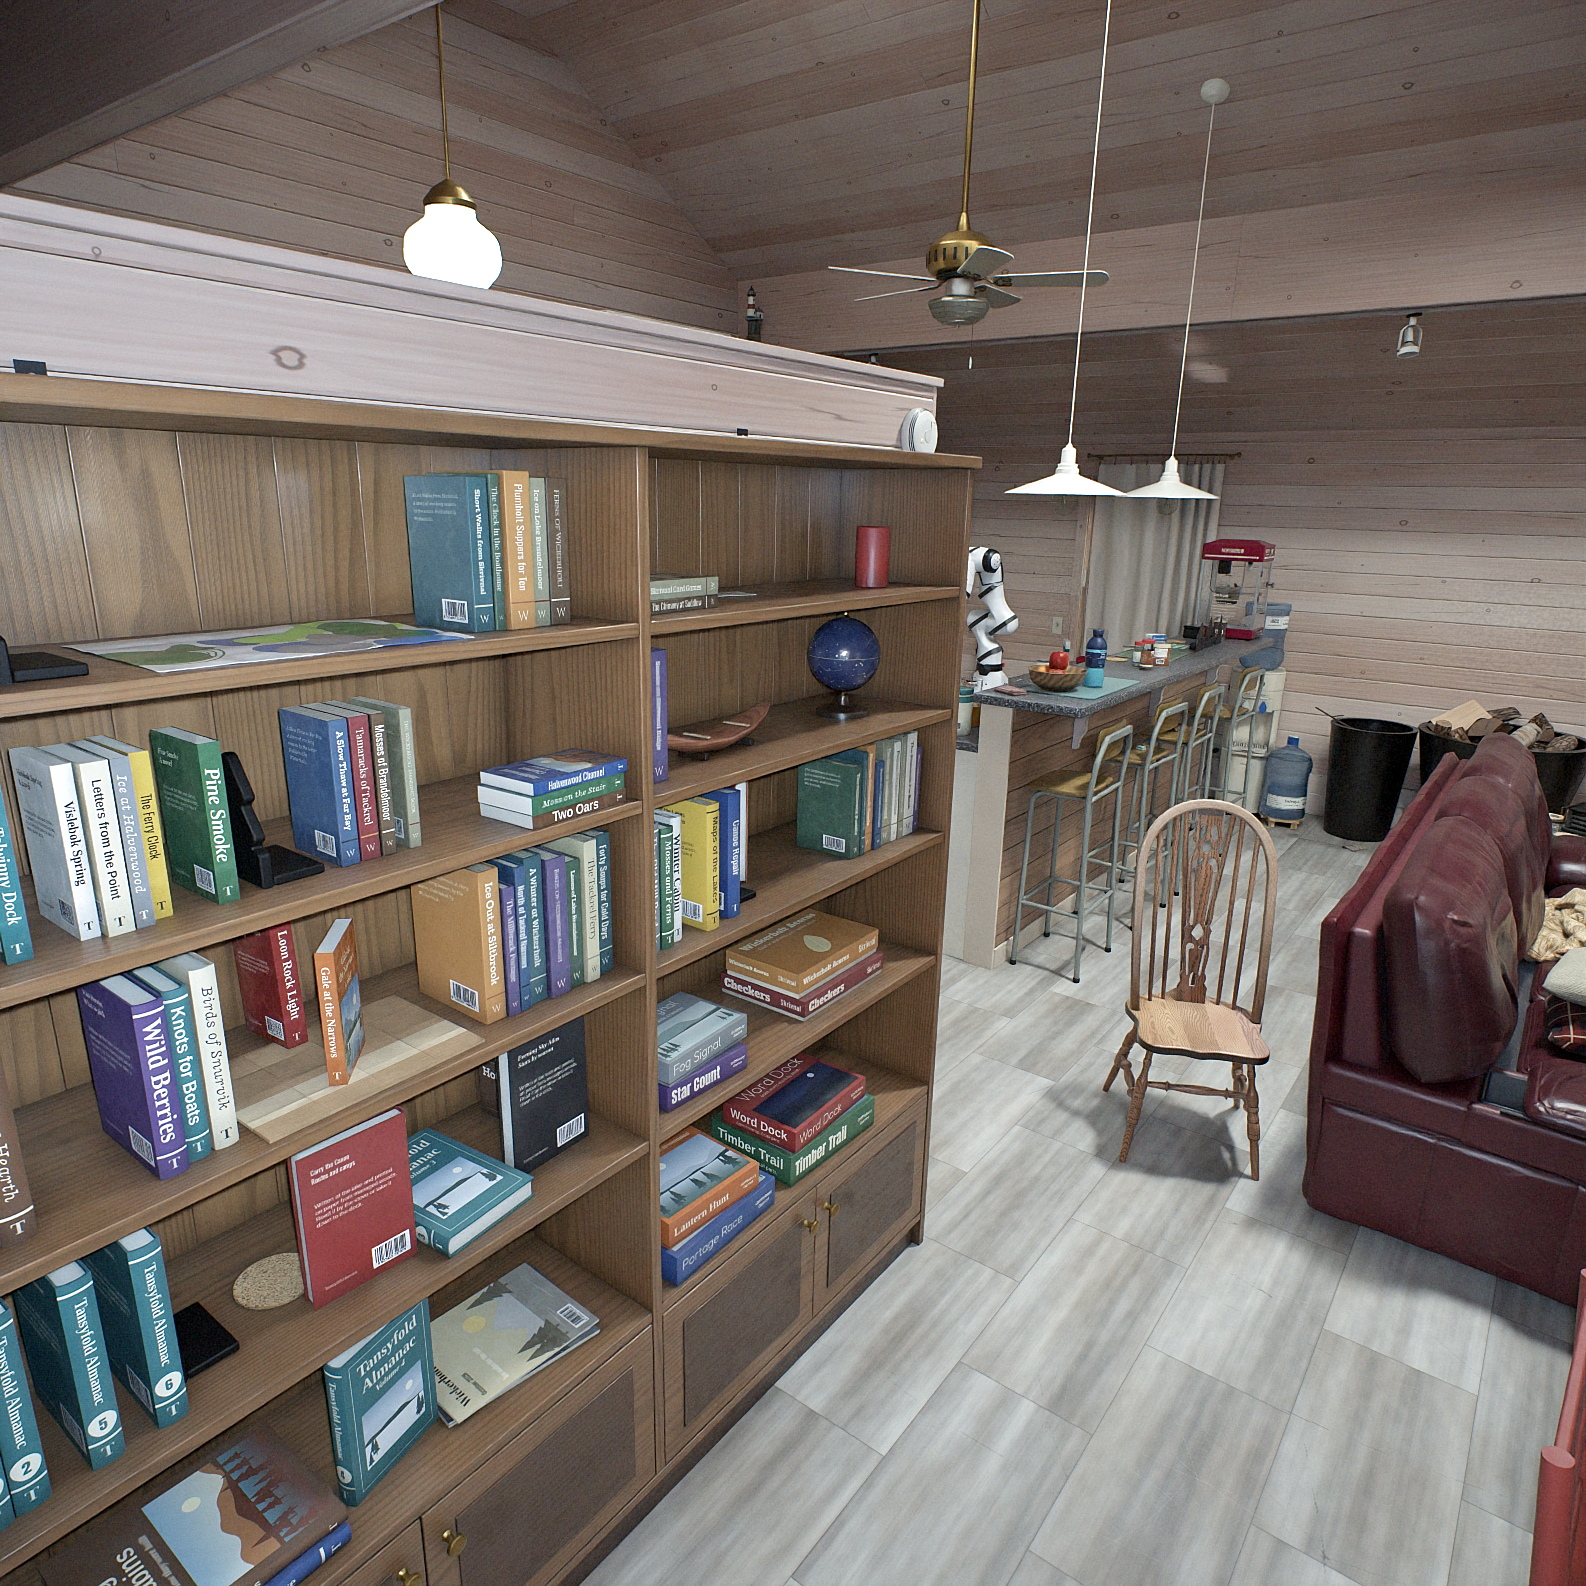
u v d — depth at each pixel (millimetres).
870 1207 2391
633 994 1658
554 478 1389
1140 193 4788
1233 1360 2318
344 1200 1346
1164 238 4930
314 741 1229
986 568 4711
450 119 4775
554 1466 1667
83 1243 1034
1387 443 5794
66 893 1034
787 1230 2118
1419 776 6040
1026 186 4968
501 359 1596
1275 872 3008
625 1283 1839
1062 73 4331
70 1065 1284
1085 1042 3668
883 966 2367
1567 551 5416
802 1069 2354
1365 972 2586
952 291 4217
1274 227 4650
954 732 2289
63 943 1030
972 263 3928
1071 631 7107
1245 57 4009
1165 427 6428
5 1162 1001
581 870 1545
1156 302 5010
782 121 5078
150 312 1215
